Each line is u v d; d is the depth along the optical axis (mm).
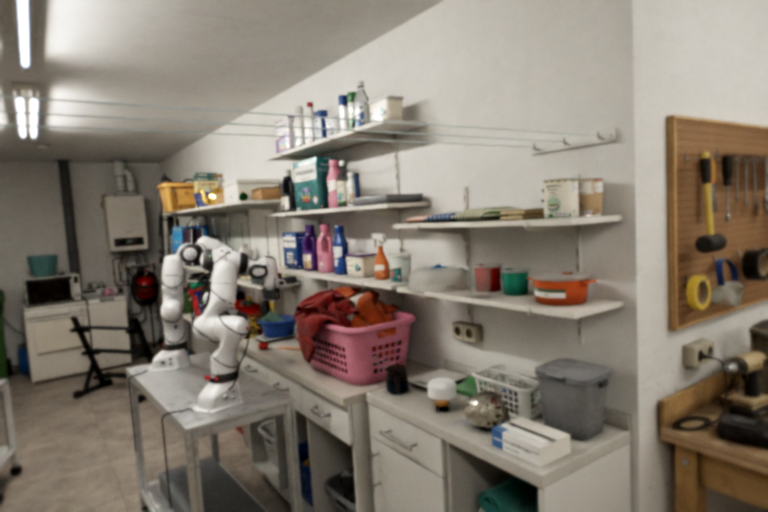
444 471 1778
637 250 1589
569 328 1813
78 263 6404
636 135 1561
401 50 2444
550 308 1562
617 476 1615
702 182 1646
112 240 6484
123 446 3912
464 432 1702
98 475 3469
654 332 1665
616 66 1581
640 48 1555
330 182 2791
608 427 1677
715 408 1803
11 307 6199
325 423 2330
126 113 3949
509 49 1914
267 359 2793
